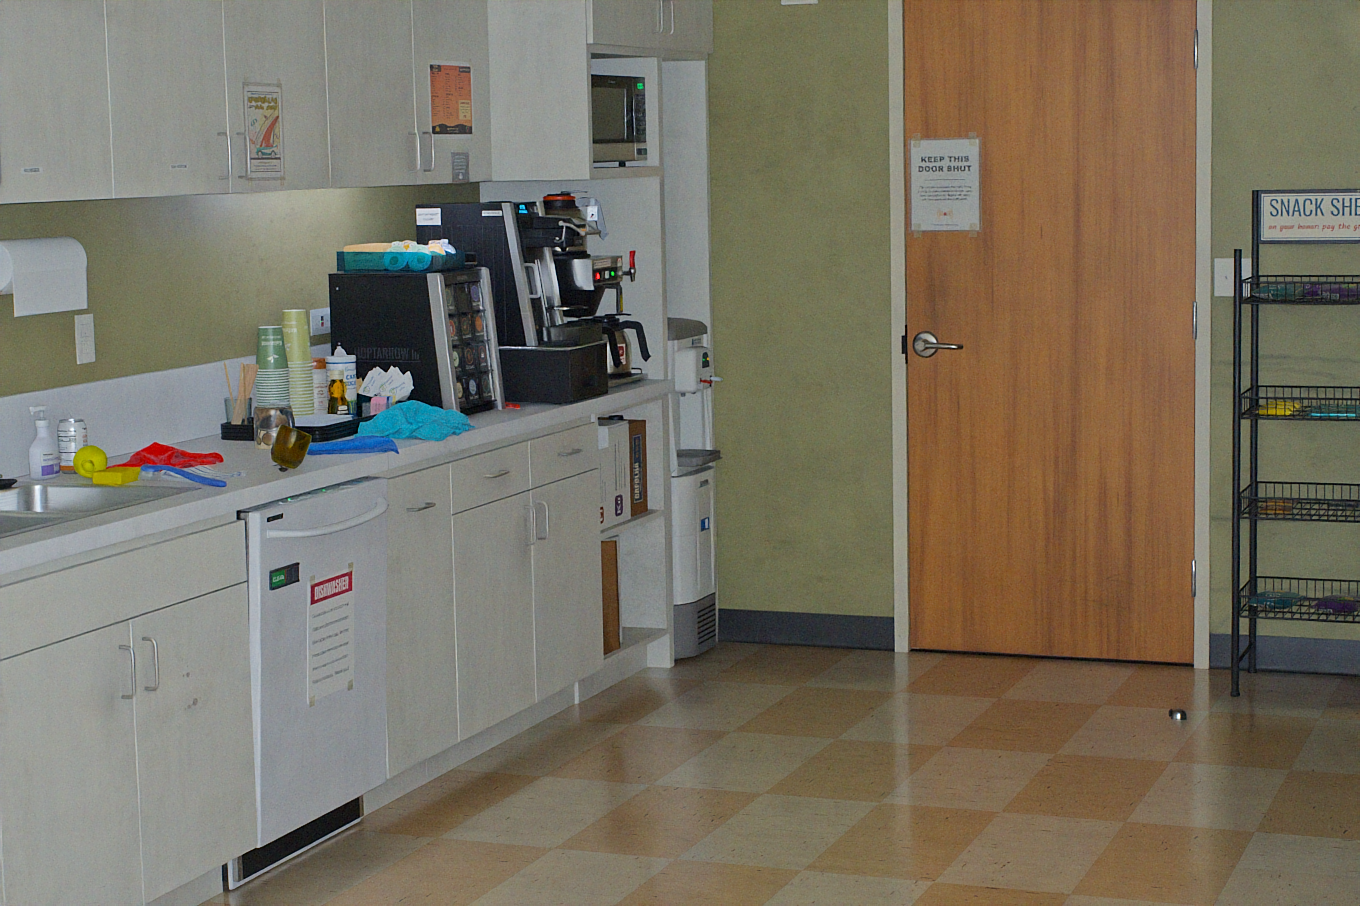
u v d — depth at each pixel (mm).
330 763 5791
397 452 5994
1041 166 7685
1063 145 7653
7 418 5607
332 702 5780
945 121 7777
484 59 7195
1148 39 7523
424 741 6246
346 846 5896
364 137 6535
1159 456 7661
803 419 8060
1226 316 7538
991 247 7772
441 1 6931
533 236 7081
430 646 6265
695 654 7958
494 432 6539
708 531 8029
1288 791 6219
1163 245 7580
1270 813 6020
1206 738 6784
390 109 6666
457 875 5641
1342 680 7470
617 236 7737
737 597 8216
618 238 7736
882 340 7934
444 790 6395
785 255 8016
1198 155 7499
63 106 5293
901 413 7927
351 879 5627
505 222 7024
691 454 7959
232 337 6529
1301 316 7459
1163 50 7511
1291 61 7382
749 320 8087
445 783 6466
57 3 5265
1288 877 5498
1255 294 7176
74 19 5323
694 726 7046
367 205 7199
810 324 8014
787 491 8109
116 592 4967
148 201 6148
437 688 6307
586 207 7762
